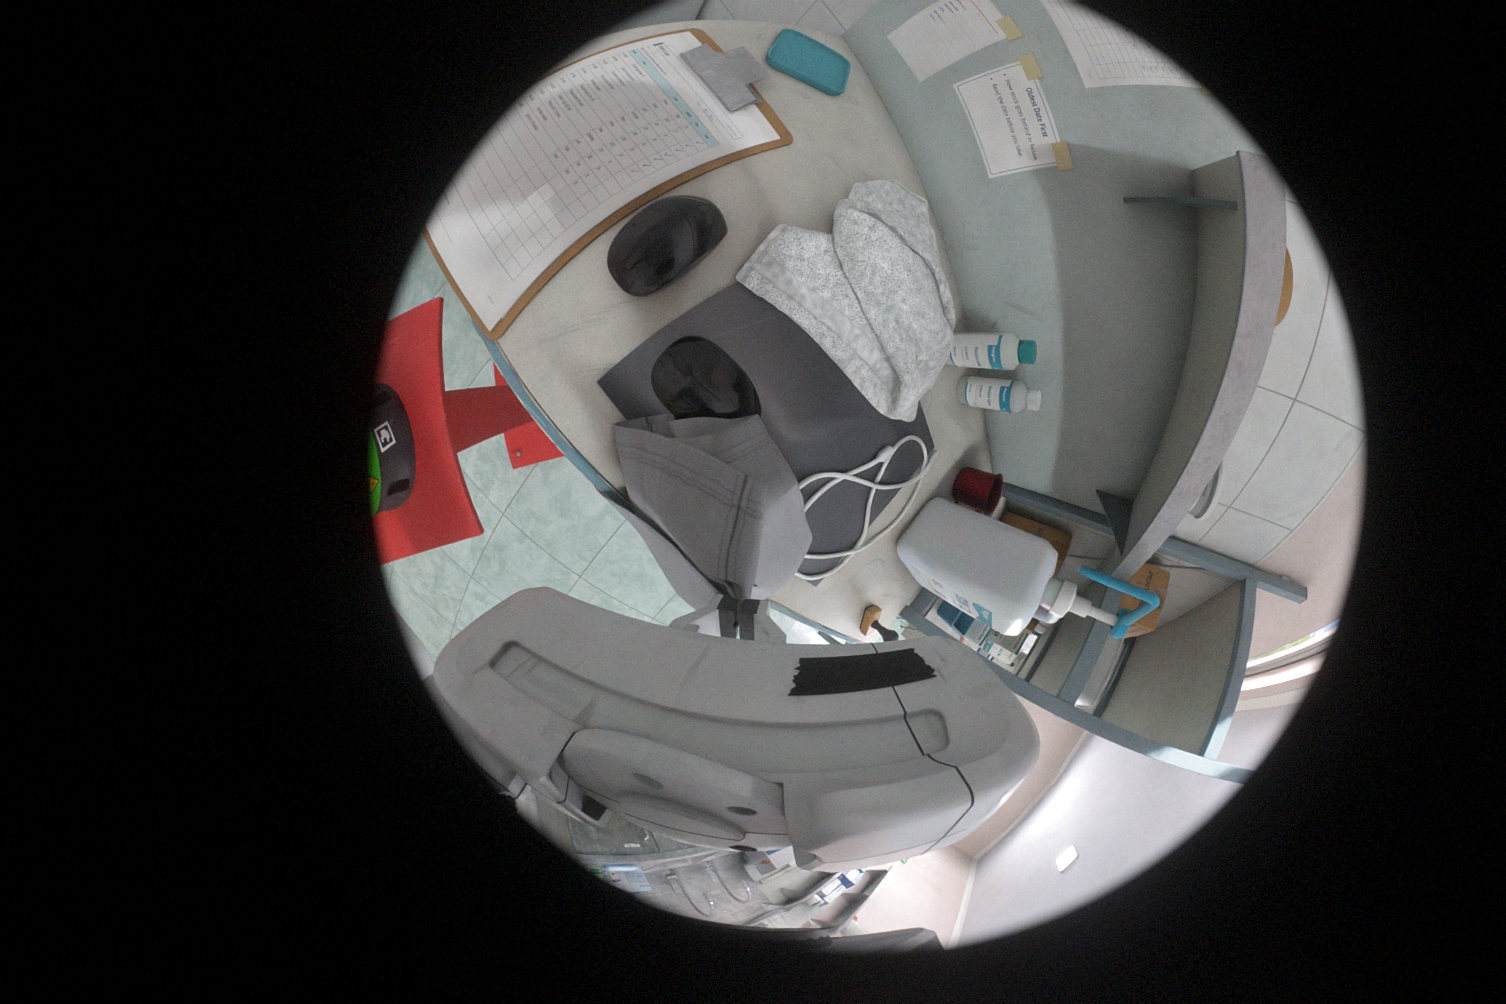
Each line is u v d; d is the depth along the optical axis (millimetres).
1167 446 239
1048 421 439
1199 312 128
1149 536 239
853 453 315
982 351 333
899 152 228
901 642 92
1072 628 581
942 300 265
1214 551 255
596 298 110
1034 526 642
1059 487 521
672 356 154
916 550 393
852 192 200
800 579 309
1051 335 328
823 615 356
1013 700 52
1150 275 164
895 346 256
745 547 132
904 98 160
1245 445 152
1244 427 146
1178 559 349
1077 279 242
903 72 123
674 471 134
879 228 184
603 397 135
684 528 125
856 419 305
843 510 327
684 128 85
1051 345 339
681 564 138
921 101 157
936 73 111
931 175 251
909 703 59
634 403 152
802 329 231
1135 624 340
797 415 253
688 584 139
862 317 246
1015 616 272
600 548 686
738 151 126
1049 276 267
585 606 60
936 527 407
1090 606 239
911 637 2545
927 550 384
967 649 84
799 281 206
